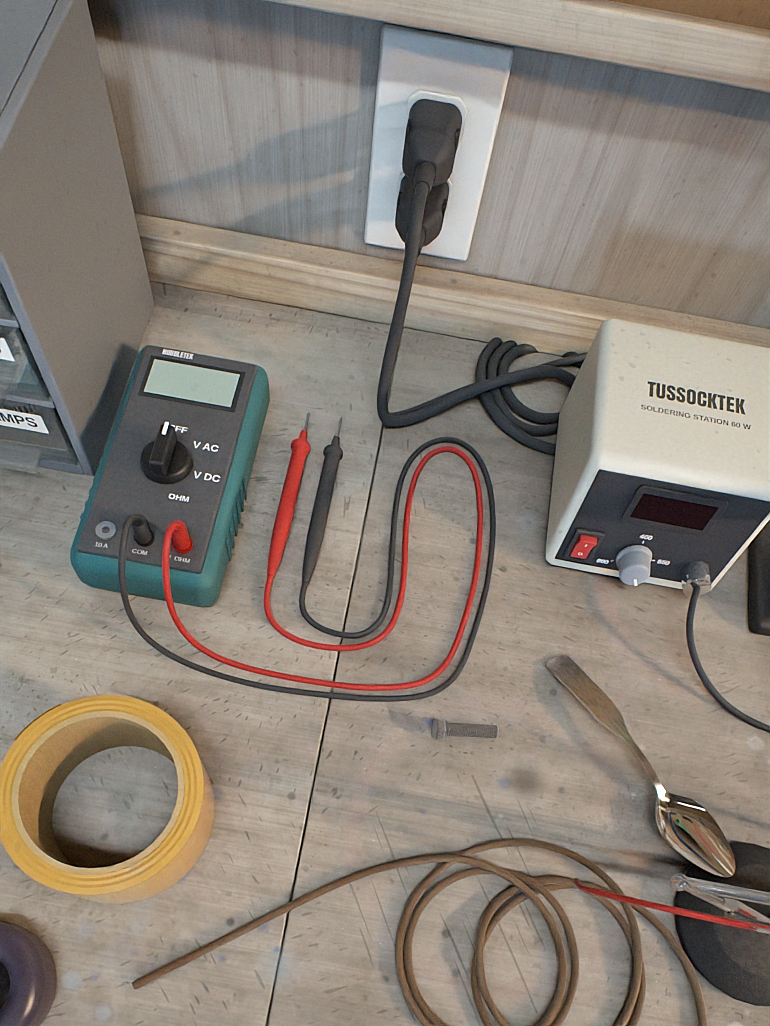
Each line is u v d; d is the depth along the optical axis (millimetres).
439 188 418
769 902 318
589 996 370
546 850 393
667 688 428
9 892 370
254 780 396
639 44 330
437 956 372
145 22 379
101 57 398
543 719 417
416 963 371
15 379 391
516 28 333
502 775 405
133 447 417
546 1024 358
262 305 503
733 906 293
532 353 504
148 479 411
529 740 413
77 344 396
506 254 463
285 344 494
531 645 432
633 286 468
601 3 322
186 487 410
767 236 426
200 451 419
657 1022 368
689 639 413
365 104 397
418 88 382
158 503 406
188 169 447
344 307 496
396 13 335
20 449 445
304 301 497
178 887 376
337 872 383
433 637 430
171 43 386
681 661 434
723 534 401
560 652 431
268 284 490
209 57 389
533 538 456
